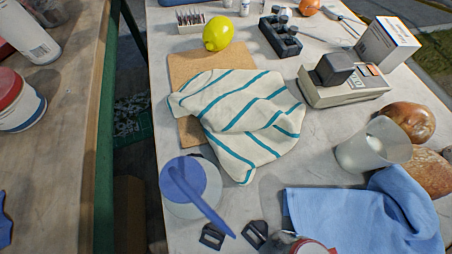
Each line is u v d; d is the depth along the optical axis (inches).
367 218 10.79
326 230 10.68
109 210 14.08
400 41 14.14
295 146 13.42
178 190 5.85
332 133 13.95
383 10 70.40
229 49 18.01
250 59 17.37
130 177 26.36
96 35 15.84
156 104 15.05
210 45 16.09
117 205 24.06
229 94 13.61
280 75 15.26
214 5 22.27
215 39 15.66
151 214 29.20
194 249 10.29
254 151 12.48
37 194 9.35
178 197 5.75
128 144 34.87
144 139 35.53
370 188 11.85
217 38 15.62
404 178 9.77
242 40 18.99
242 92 14.27
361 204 11.16
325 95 13.25
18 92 10.00
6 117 9.80
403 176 9.84
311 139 13.69
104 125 16.56
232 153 12.23
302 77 15.10
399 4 74.93
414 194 9.30
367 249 9.95
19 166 10.07
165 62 17.37
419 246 9.76
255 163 11.70
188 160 6.33
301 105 14.50
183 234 10.66
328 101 13.88
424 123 11.92
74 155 10.46
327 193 11.49
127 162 33.28
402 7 72.51
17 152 10.48
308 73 14.26
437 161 10.09
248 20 20.76
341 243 10.33
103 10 18.09
